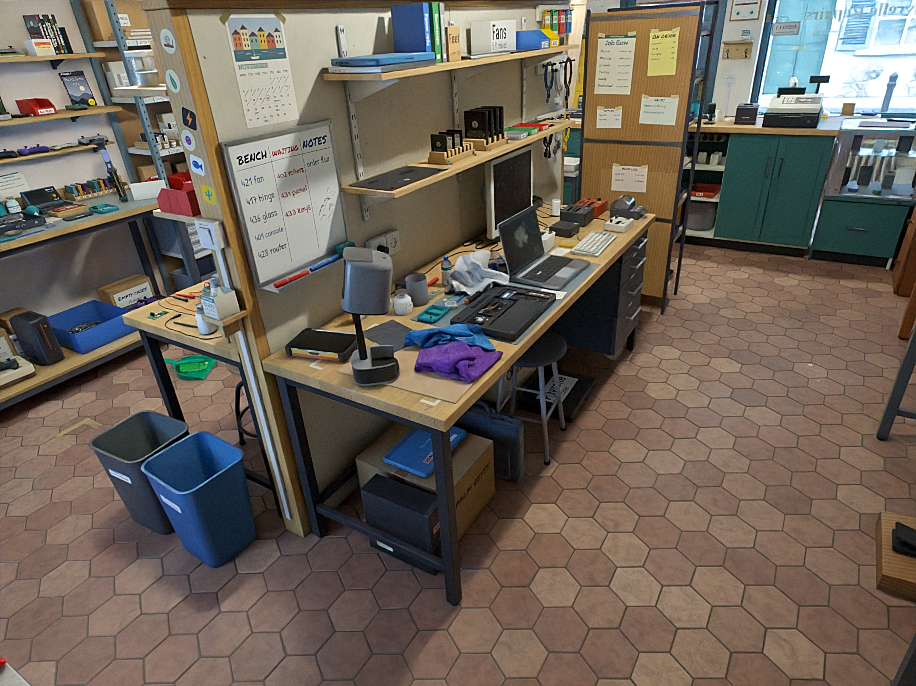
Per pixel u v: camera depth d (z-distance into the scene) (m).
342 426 2.308
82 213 3.193
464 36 2.460
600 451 2.621
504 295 2.162
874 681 1.686
